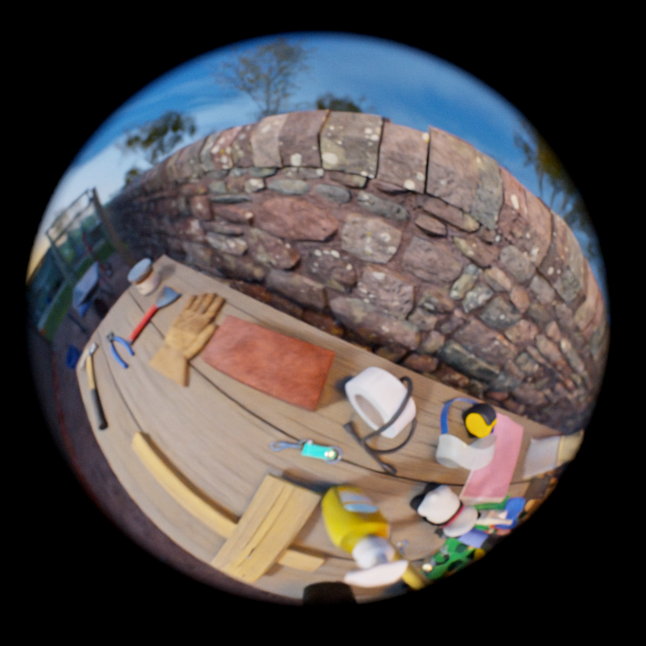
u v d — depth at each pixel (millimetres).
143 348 320
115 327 341
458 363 645
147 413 236
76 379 681
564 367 223
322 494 199
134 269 368
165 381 286
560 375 261
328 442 257
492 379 580
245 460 226
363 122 239
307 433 265
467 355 587
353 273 633
